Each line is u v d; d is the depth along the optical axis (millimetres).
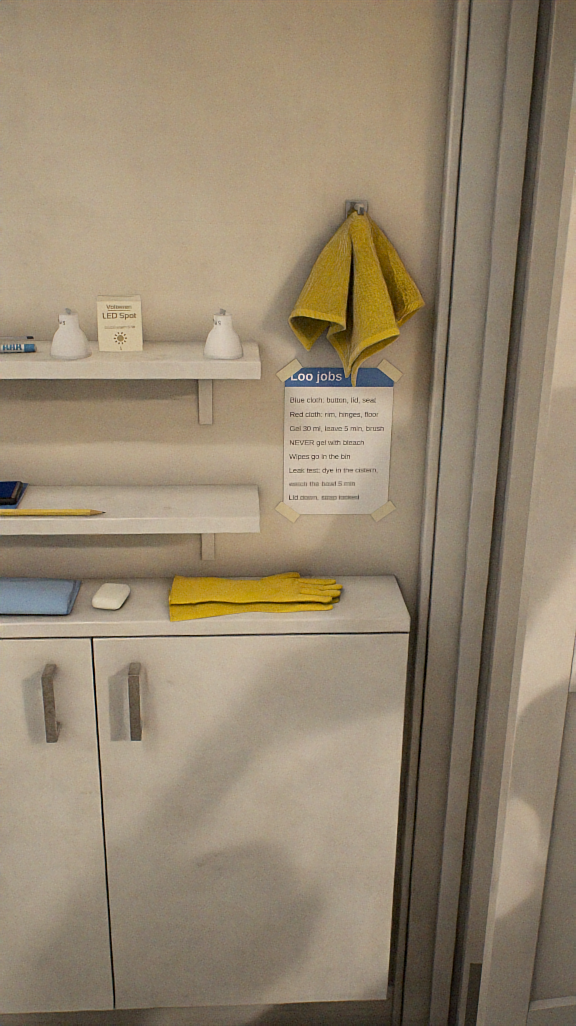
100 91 1200
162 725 1351
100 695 1329
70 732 1346
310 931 1490
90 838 1408
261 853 1435
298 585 1376
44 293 1279
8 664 1305
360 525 1417
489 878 1567
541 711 1320
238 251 1275
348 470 1386
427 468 1374
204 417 1344
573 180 1083
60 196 1239
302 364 1331
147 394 1333
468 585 1414
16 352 1220
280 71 1204
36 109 1202
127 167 1232
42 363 1180
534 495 1224
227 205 1255
